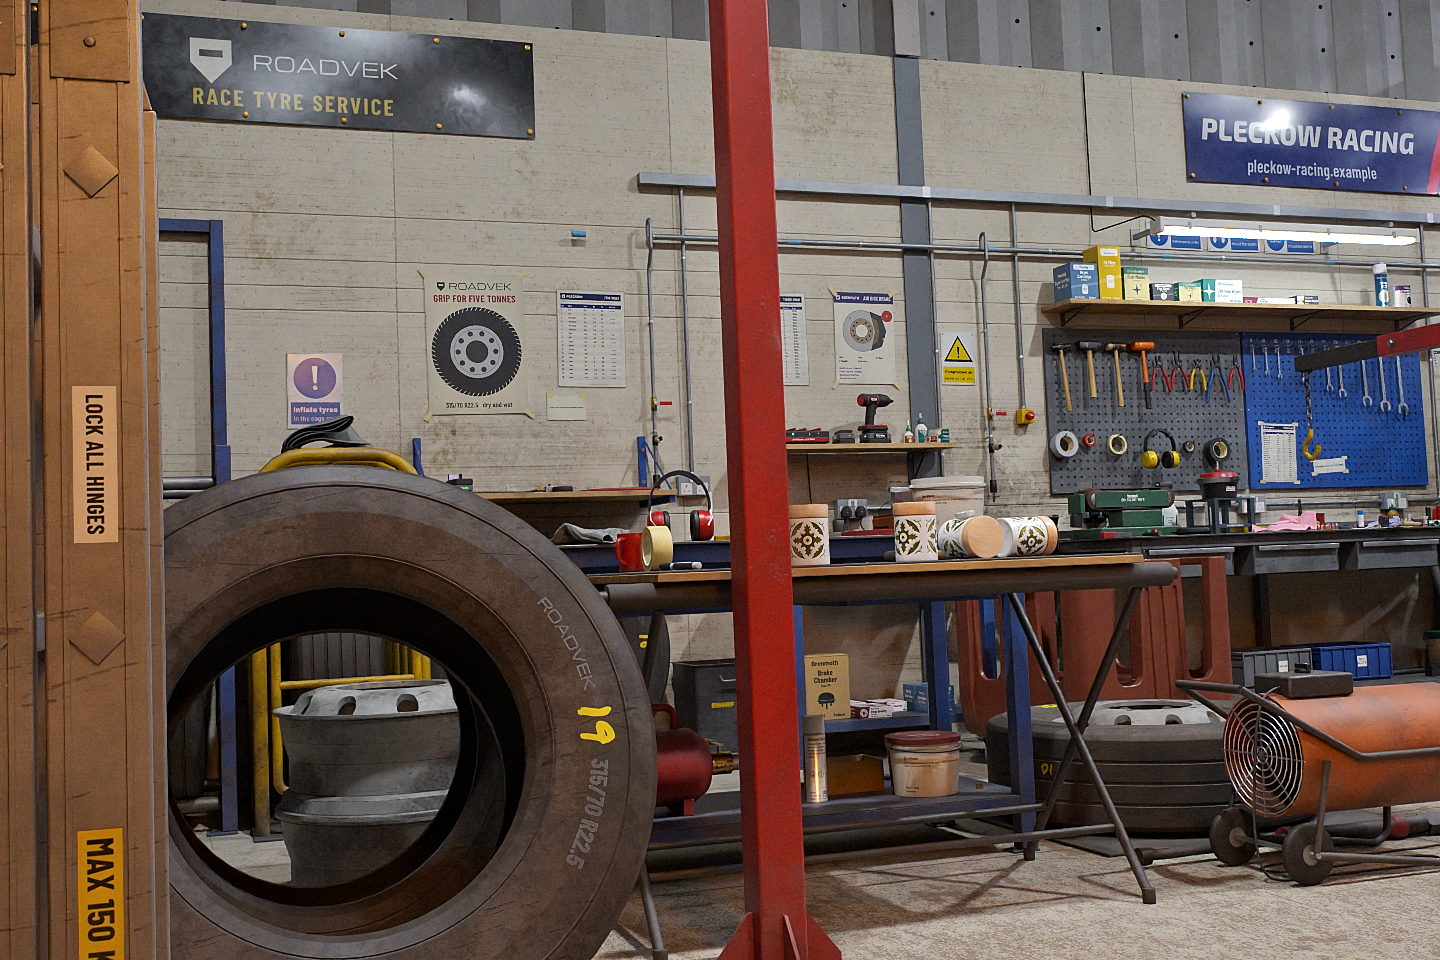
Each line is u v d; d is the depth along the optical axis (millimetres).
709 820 3953
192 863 2693
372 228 6193
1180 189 7527
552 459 6369
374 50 6232
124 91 972
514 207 6397
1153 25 7590
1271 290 7663
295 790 3720
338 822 3575
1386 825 4073
